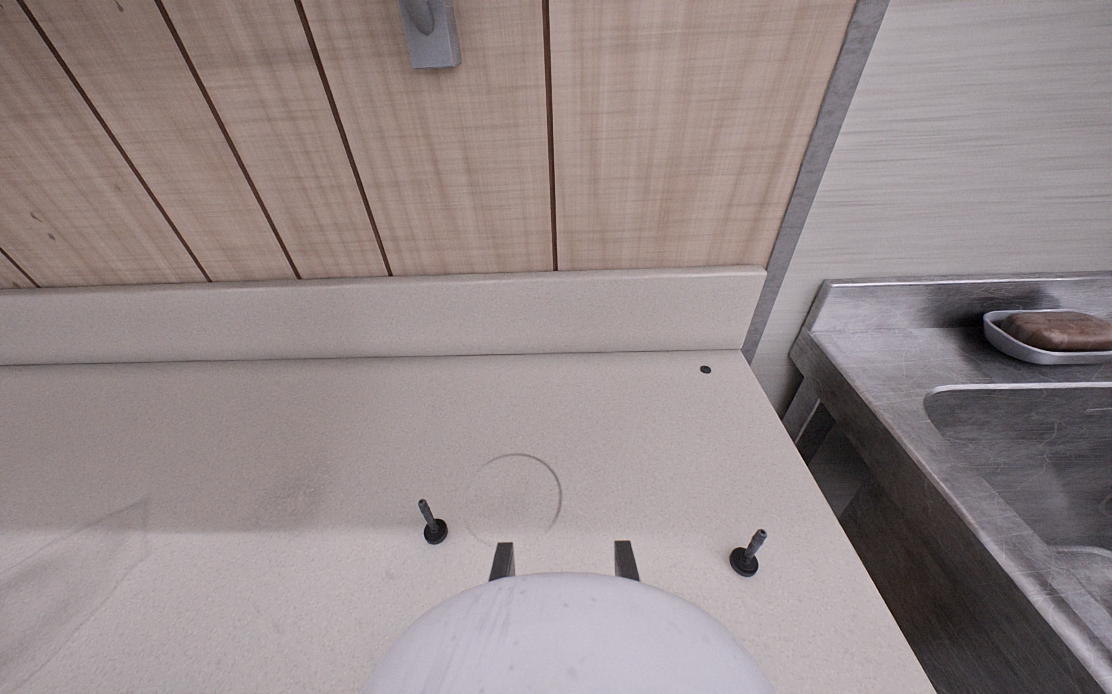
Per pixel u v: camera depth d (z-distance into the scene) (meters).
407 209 0.370
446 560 0.278
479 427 0.370
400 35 0.288
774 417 0.362
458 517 0.302
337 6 0.278
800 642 0.232
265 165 0.348
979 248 0.381
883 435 0.330
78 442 0.380
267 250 0.400
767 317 0.435
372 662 0.234
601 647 0.055
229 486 0.333
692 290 0.391
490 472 0.332
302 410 0.398
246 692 0.226
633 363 0.429
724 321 0.414
